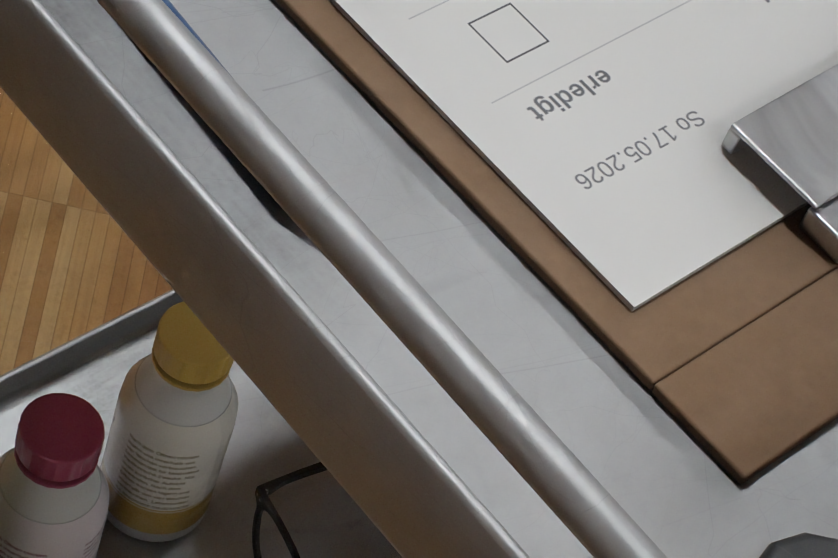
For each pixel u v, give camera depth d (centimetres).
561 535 51.8
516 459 43.9
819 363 56.0
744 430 54.3
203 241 53.0
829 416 55.1
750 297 56.8
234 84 47.3
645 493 53.0
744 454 53.8
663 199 57.8
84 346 118.9
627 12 61.4
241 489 117.6
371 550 117.3
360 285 45.5
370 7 59.3
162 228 54.2
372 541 117.6
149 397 107.6
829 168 58.6
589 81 59.6
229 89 47.1
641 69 60.3
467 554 50.0
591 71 59.8
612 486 52.9
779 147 58.6
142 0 48.0
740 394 54.9
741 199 58.4
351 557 116.7
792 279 57.4
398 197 56.5
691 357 55.2
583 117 58.8
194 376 105.3
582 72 59.7
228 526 116.1
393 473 50.9
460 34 59.5
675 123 59.4
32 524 102.9
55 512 102.8
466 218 56.6
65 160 56.5
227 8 58.8
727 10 62.4
